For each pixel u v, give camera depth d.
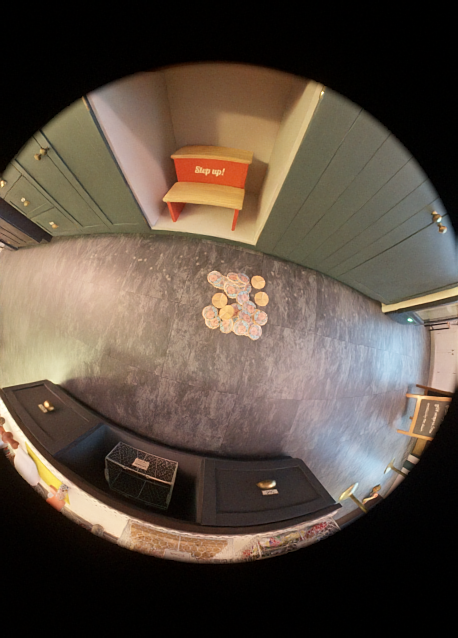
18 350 0.565
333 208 0.279
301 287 0.713
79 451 0.253
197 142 0.423
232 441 0.547
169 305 0.680
